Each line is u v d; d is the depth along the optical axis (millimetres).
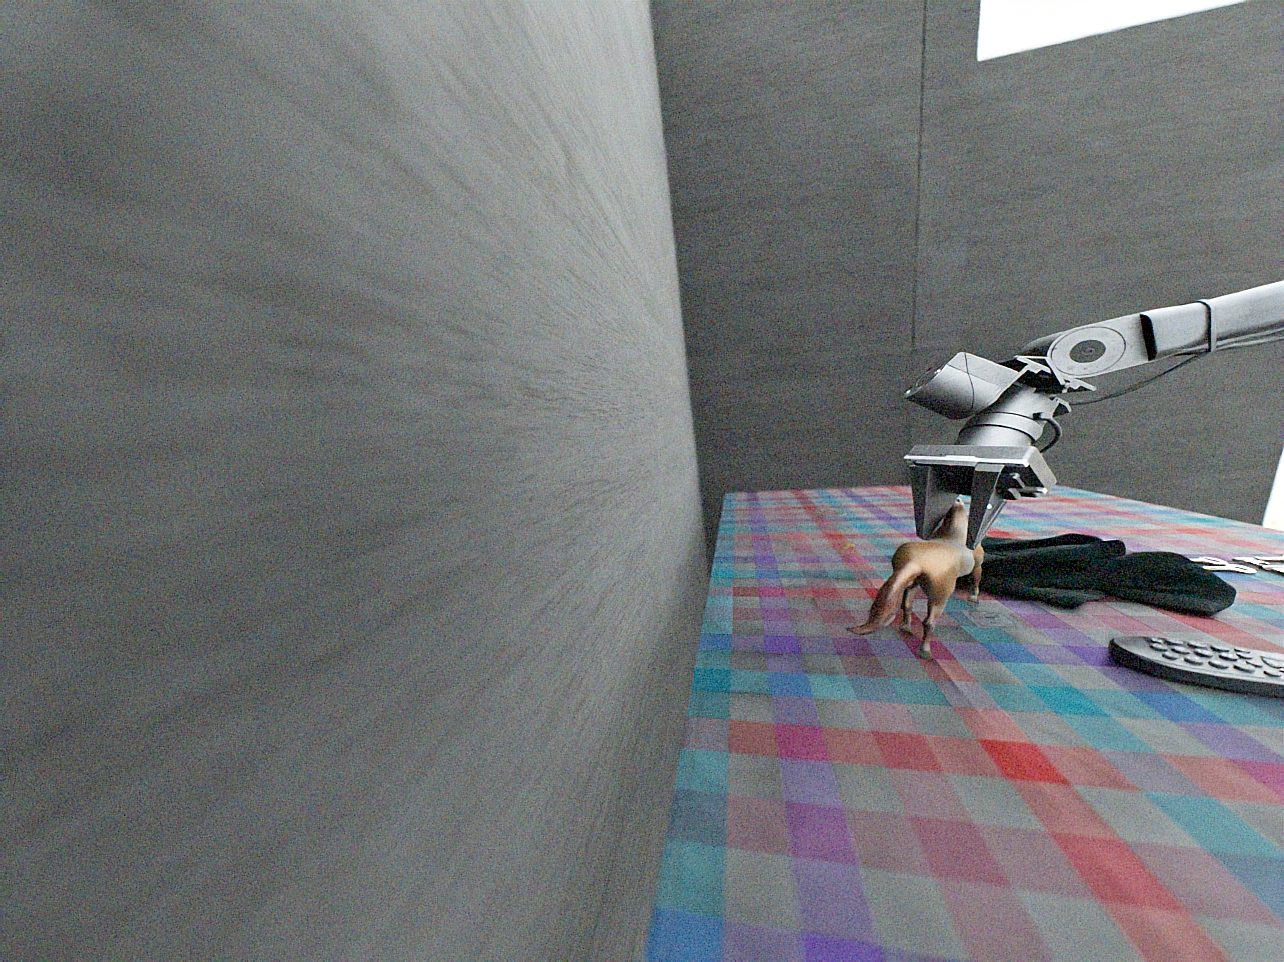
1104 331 361
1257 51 1310
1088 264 1534
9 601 72
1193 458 1644
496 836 199
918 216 1082
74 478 80
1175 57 1346
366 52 158
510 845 210
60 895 75
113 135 89
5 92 76
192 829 93
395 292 163
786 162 1100
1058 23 6143
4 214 75
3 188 75
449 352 192
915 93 1014
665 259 992
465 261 209
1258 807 215
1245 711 279
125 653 85
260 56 120
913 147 1044
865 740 278
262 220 117
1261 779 230
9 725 71
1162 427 1634
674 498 844
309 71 135
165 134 98
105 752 82
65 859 76
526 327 269
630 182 643
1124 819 214
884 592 348
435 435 179
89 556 81
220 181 108
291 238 125
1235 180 1401
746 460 1343
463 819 178
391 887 141
